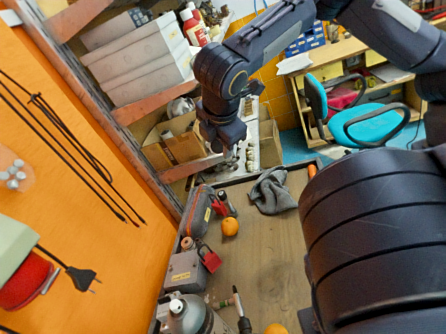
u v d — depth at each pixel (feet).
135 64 2.700
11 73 1.510
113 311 1.762
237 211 2.531
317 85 4.406
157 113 4.215
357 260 0.276
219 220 2.532
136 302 1.975
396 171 0.313
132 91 2.891
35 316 1.316
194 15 3.699
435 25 5.205
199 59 1.223
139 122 3.674
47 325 1.358
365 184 0.315
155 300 2.179
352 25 1.709
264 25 1.255
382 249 0.262
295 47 6.868
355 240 0.286
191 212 2.490
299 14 1.381
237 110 1.487
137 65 2.705
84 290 1.421
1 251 0.985
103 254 1.801
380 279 0.249
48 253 1.304
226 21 5.422
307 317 0.633
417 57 1.651
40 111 1.622
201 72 1.239
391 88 7.012
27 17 2.354
